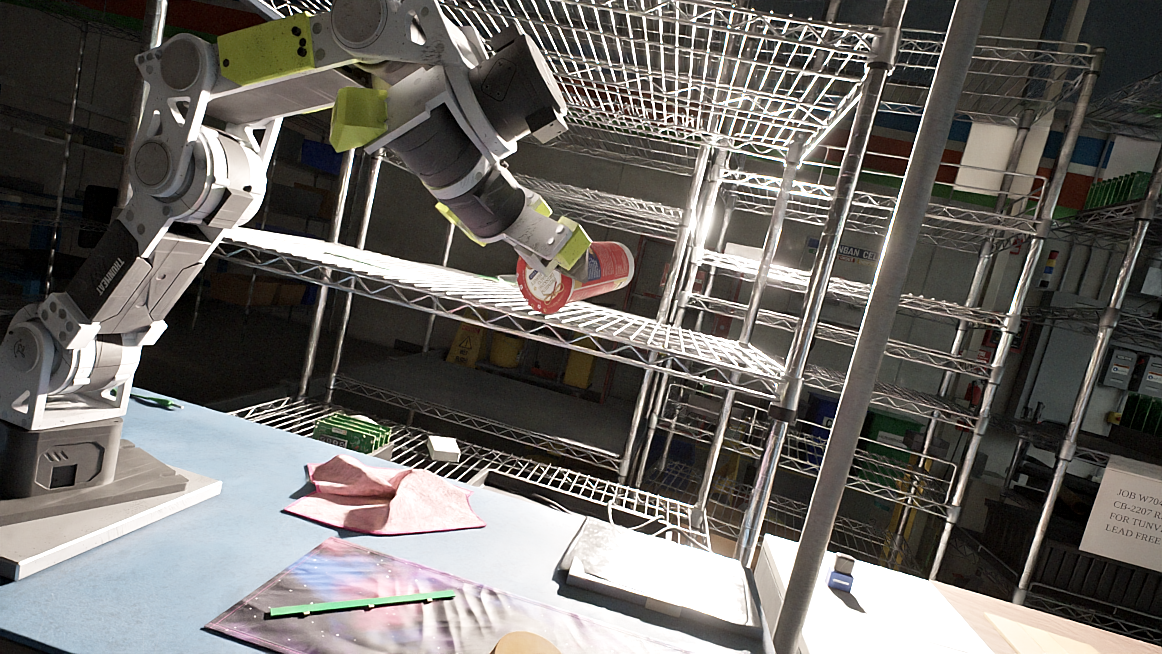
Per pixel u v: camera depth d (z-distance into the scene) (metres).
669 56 4.150
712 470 1.400
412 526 0.657
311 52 0.423
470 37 0.460
